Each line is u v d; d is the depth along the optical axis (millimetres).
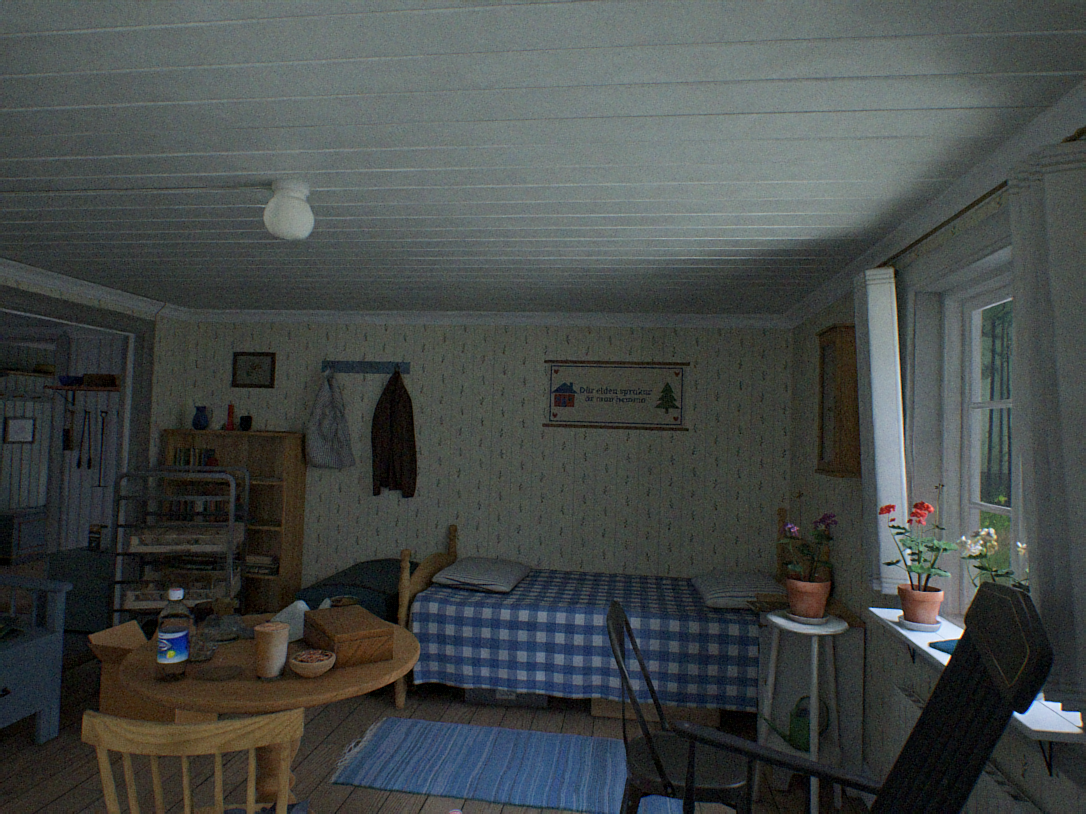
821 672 2710
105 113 1650
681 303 3852
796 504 3933
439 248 2824
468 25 1244
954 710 1239
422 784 2664
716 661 3174
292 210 2049
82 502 4735
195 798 2519
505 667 3296
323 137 1757
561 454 4307
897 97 1452
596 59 1345
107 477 4718
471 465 4381
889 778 1456
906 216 2224
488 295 3800
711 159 1817
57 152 1908
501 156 1843
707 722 3300
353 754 2888
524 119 1624
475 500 4368
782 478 4124
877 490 2320
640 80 1422
